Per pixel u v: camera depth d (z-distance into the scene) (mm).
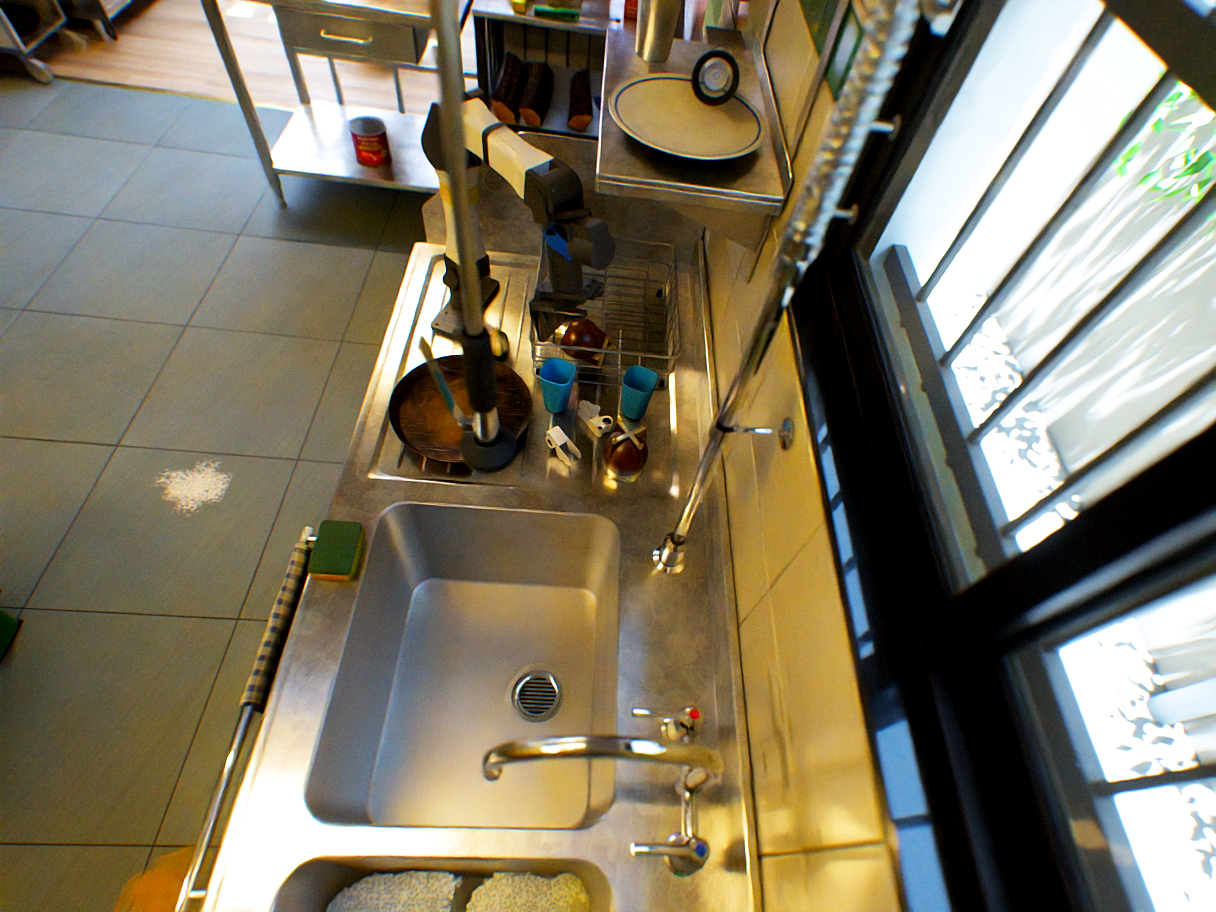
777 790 744
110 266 2466
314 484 2060
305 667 928
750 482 952
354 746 1026
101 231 2565
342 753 974
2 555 1801
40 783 1517
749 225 965
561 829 858
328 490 2055
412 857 818
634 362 1372
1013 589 462
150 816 1511
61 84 3079
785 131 919
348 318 2484
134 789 1536
